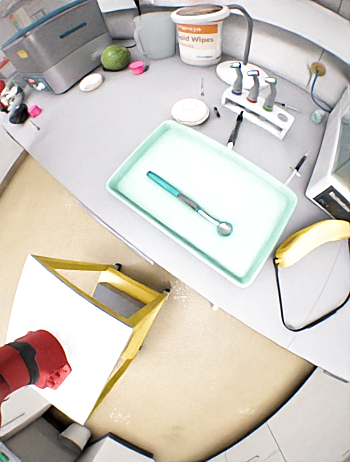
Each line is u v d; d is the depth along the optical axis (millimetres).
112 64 380
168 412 911
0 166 1341
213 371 979
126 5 299
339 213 230
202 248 283
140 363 1038
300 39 220
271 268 266
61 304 417
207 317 1078
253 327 247
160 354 1045
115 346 381
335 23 100
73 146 364
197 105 315
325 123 319
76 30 270
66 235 1305
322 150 268
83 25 268
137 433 856
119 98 387
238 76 265
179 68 400
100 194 325
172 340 1063
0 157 1286
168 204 305
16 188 1503
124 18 395
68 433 697
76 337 393
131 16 379
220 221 290
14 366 219
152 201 309
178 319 1094
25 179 1510
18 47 217
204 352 1022
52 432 707
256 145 317
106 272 987
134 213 309
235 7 169
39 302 424
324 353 212
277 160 306
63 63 339
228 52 398
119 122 364
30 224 1373
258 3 169
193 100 320
